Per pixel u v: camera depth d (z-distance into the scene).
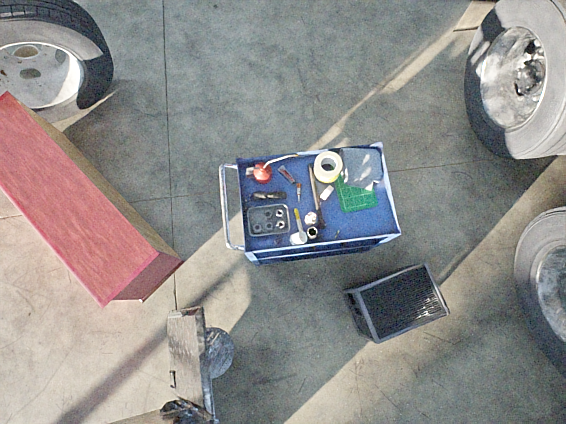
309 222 1.598
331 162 1.733
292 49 2.896
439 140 2.689
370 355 2.310
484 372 2.279
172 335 2.134
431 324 2.356
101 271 1.895
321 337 2.339
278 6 3.005
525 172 2.622
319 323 2.361
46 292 2.417
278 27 2.951
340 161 1.663
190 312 1.911
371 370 2.287
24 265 2.463
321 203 1.717
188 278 2.438
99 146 2.687
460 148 2.672
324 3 3.011
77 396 2.252
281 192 1.701
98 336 2.344
